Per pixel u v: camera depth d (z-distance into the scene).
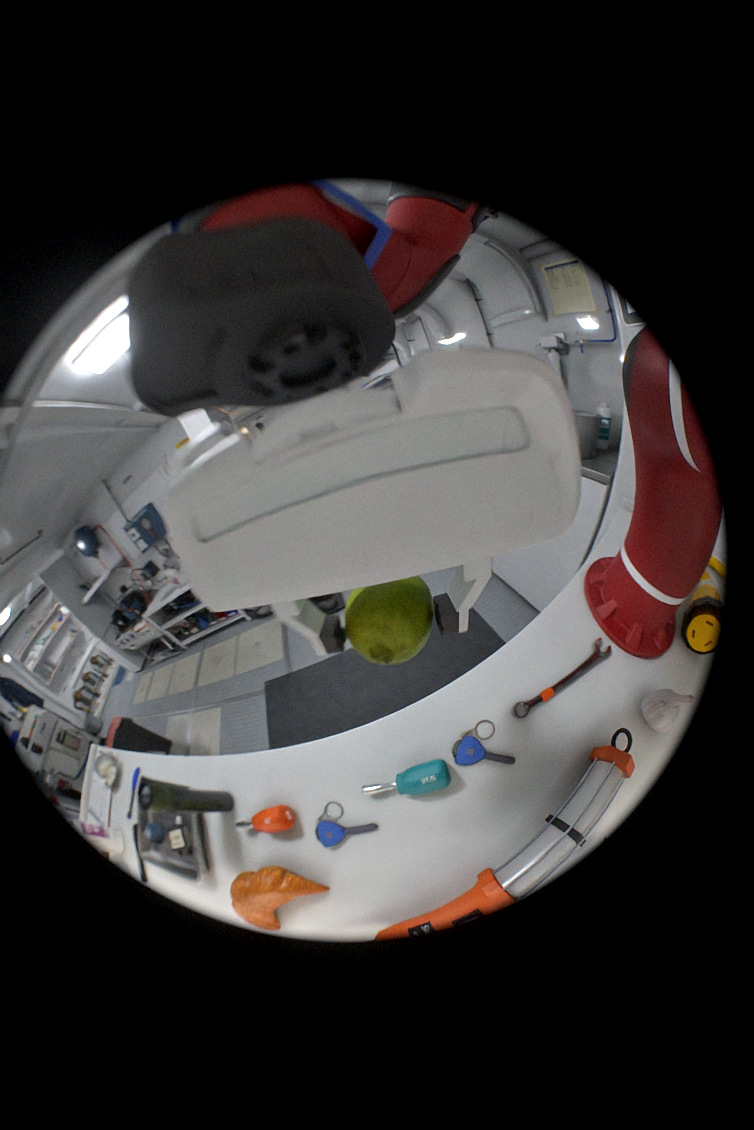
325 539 0.072
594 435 0.300
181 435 1.168
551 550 0.632
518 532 0.060
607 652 0.117
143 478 1.202
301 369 0.064
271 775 0.180
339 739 0.208
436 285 0.063
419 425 0.054
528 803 0.063
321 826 0.110
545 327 0.297
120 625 1.452
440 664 0.947
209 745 0.886
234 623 1.847
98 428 0.469
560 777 0.064
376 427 0.055
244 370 0.051
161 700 1.284
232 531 0.076
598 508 0.351
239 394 0.065
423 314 0.738
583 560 0.487
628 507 0.208
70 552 1.088
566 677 0.138
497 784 0.099
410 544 0.068
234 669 1.390
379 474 0.063
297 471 0.066
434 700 0.209
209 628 1.730
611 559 0.182
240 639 1.639
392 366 1.597
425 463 0.059
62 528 0.807
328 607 1.523
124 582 1.566
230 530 0.077
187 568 0.088
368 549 0.071
